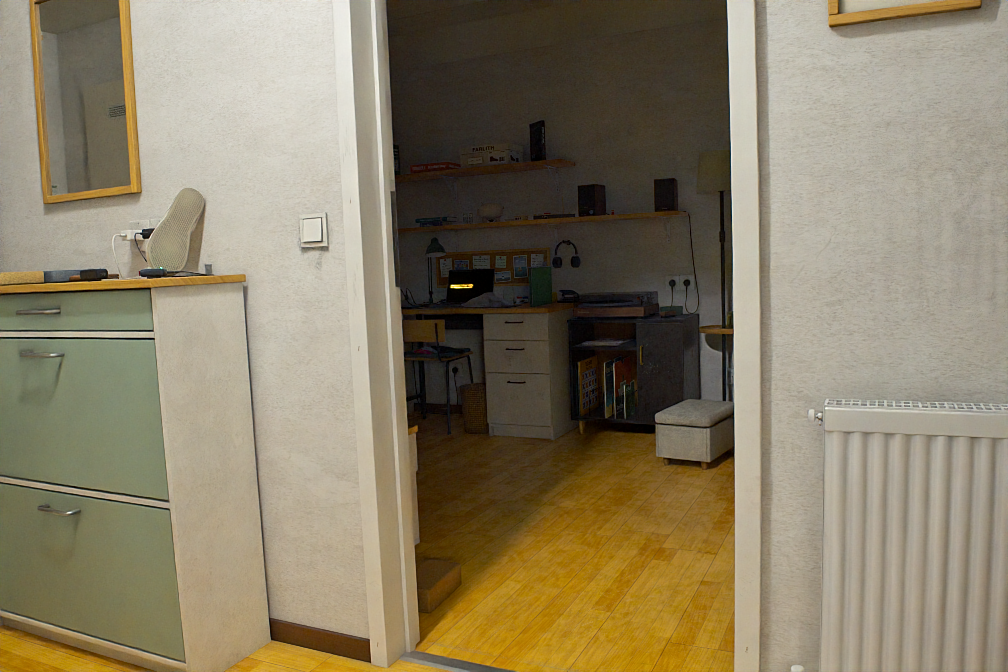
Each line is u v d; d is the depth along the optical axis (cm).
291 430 206.4
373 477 194.1
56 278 219.4
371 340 192.1
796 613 155.4
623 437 445.5
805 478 151.9
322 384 200.3
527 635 214.1
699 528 292.1
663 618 220.4
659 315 455.6
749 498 155.1
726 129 442.1
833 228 144.9
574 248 482.2
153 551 190.9
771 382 152.8
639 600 232.9
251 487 208.9
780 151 147.4
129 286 181.1
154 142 216.9
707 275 455.8
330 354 198.1
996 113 131.4
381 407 196.1
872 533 138.4
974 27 131.3
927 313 139.6
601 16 454.9
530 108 491.4
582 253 487.2
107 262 230.4
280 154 198.2
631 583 245.5
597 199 460.7
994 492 129.6
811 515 152.2
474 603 236.0
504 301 467.8
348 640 204.3
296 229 198.5
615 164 472.1
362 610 202.9
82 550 203.2
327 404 200.3
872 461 137.5
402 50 513.2
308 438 204.2
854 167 142.2
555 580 250.6
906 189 138.9
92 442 196.4
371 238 191.7
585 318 455.7
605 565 261.0
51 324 198.5
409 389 545.5
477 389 464.3
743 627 158.3
